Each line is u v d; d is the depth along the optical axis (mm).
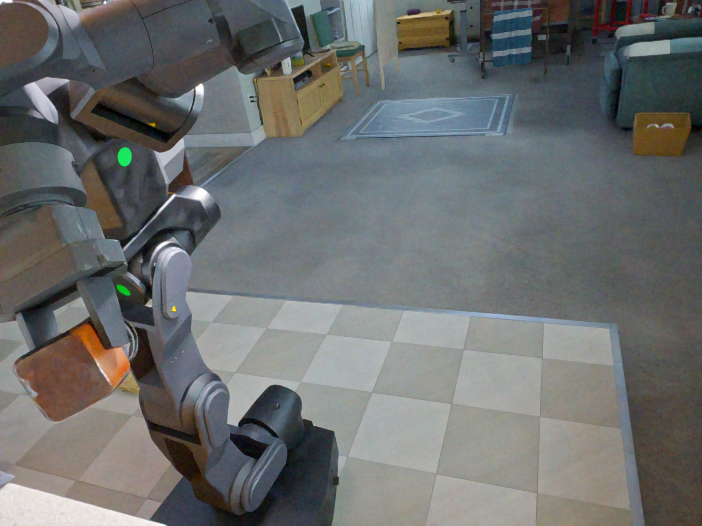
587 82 5283
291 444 1597
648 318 2196
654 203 3014
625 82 3740
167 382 1118
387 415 1940
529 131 4303
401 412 1943
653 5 7207
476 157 3976
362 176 3960
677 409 1789
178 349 1137
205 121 5014
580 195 3221
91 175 830
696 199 2988
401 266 2804
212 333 2521
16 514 692
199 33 495
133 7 473
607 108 3981
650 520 1483
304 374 2189
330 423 1944
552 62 6187
